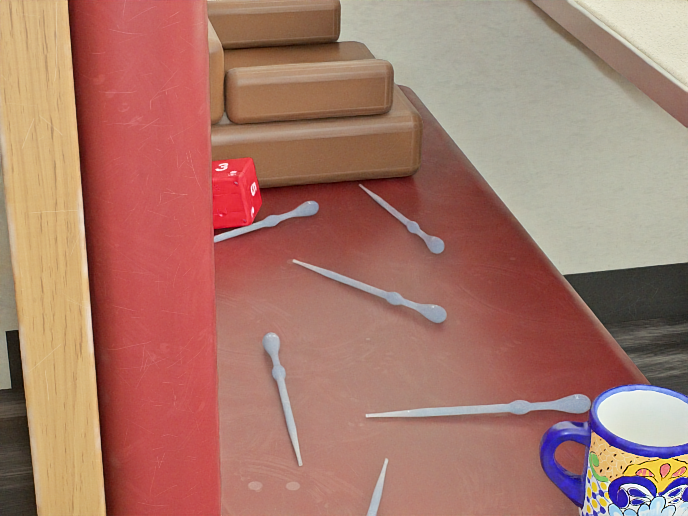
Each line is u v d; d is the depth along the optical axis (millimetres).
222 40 1806
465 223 1564
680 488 1031
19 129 706
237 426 1195
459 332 1346
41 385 777
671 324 2294
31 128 708
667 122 2147
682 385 2127
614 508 1046
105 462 846
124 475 836
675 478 1024
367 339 1331
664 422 1096
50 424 790
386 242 1517
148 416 815
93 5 702
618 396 1087
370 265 1468
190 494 850
